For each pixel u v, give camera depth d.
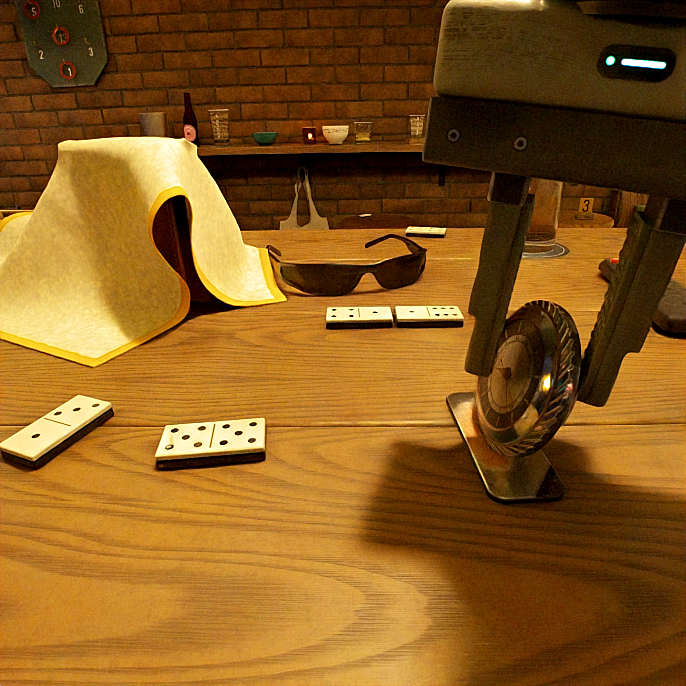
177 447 0.213
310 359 0.305
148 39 2.128
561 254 0.513
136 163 0.319
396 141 2.282
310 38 2.119
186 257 0.383
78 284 0.373
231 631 0.144
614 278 0.174
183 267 0.361
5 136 2.313
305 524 0.182
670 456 0.213
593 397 0.184
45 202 0.361
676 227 0.146
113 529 0.180
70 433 0.226
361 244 0.568
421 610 0.149
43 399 0.266
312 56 2.150
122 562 0.167
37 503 0.193
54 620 0.147
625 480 0.200
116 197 0.346
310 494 0.197
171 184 0.297
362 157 2.336
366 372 0.288
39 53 2.139
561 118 0.138
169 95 2.233
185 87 2.217
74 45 2.125
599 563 0.163
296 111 2.251
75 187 0.353
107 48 2.145
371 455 0.219
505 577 0.159
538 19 0.129
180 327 0.354
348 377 0.283
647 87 0.127
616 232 0.611
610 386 0.180
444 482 0.202
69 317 0.366
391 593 0.155
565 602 0.150
